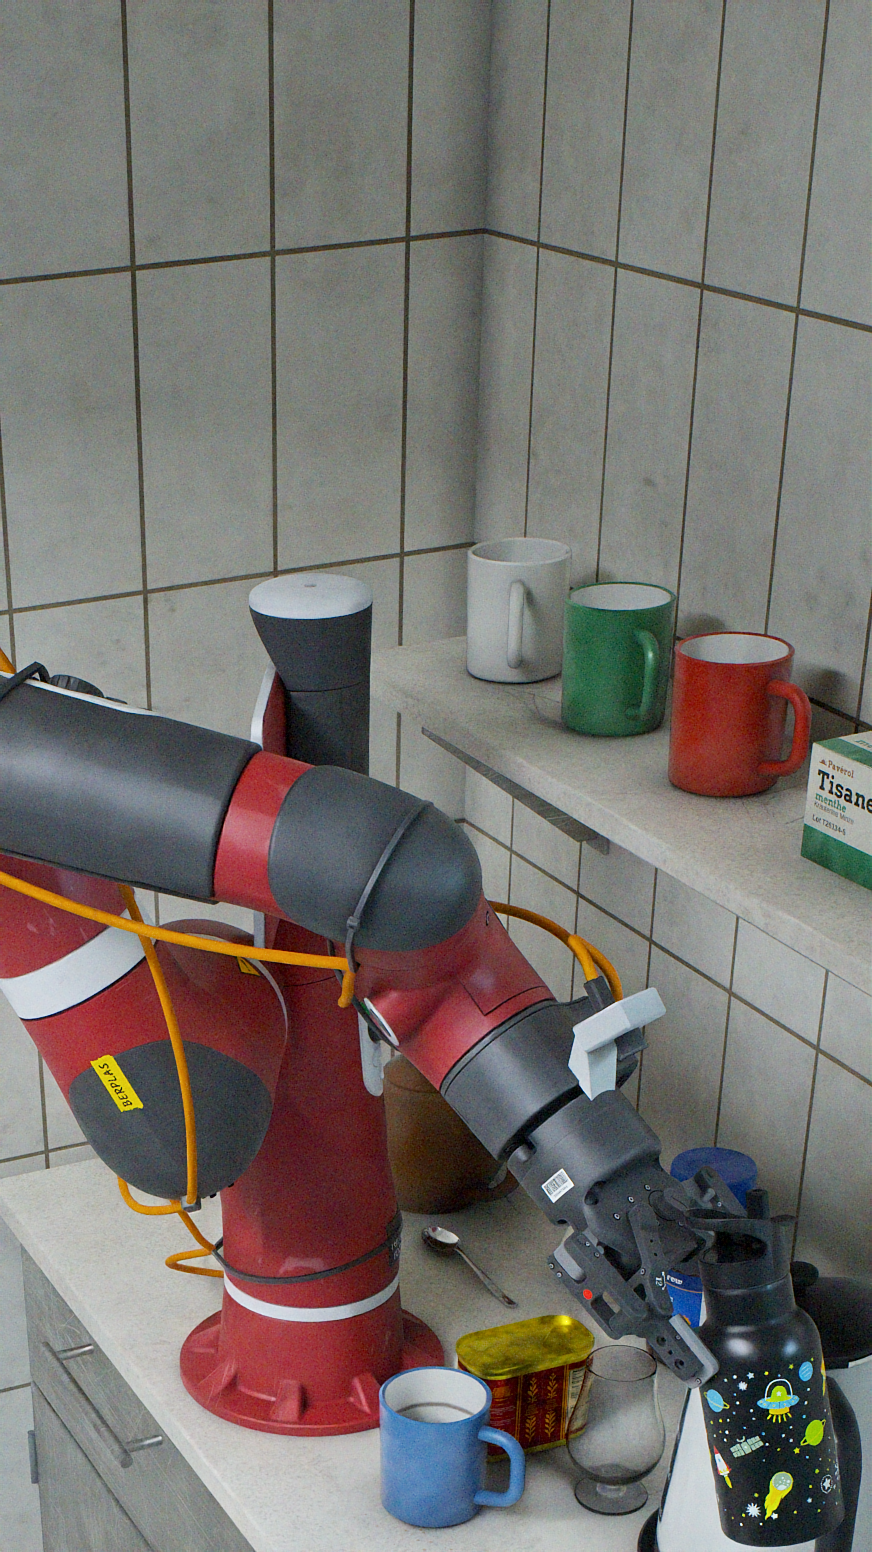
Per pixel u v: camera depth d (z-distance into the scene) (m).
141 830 1.301
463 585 2.225
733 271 1.774
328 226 2.020
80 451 2.040
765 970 1.943
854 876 1.590
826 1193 1.938
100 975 1.585
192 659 2.167
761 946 1.941
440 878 1.289
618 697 1.828
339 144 1.991
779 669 1.685
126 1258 2.167
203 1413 1.957
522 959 1.410
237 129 1.956
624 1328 1.356
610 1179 1.378
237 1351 1.955
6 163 1.907
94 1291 2.122
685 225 1.813
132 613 2.126
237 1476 1.882
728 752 1.710
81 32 1.880
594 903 2.161
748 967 1.964
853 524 1.716
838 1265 1.946
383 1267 1.909
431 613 2.227
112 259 1.972
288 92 1.956
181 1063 1.561
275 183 1.988
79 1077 1.629
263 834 1.290
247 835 1.291
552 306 2.001
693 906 2.017
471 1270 2.127
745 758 1.712
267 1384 1.945
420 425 2.134
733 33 1.711
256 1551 1.841
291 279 2.031
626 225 1.881
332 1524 1.826
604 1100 1.384
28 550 2.066
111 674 2.147
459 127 2.018
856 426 1.689
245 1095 1.658
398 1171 2.169
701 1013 2.044
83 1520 2.361
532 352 2.045
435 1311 2.072
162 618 2.138
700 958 2.026
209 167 1.963
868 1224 1.896
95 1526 2.326
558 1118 1.380
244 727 2.218
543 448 2.064
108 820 1.305
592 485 2.009
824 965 1.527
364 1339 1.926
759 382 1.776
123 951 1.588
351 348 2.078
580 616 1.810
